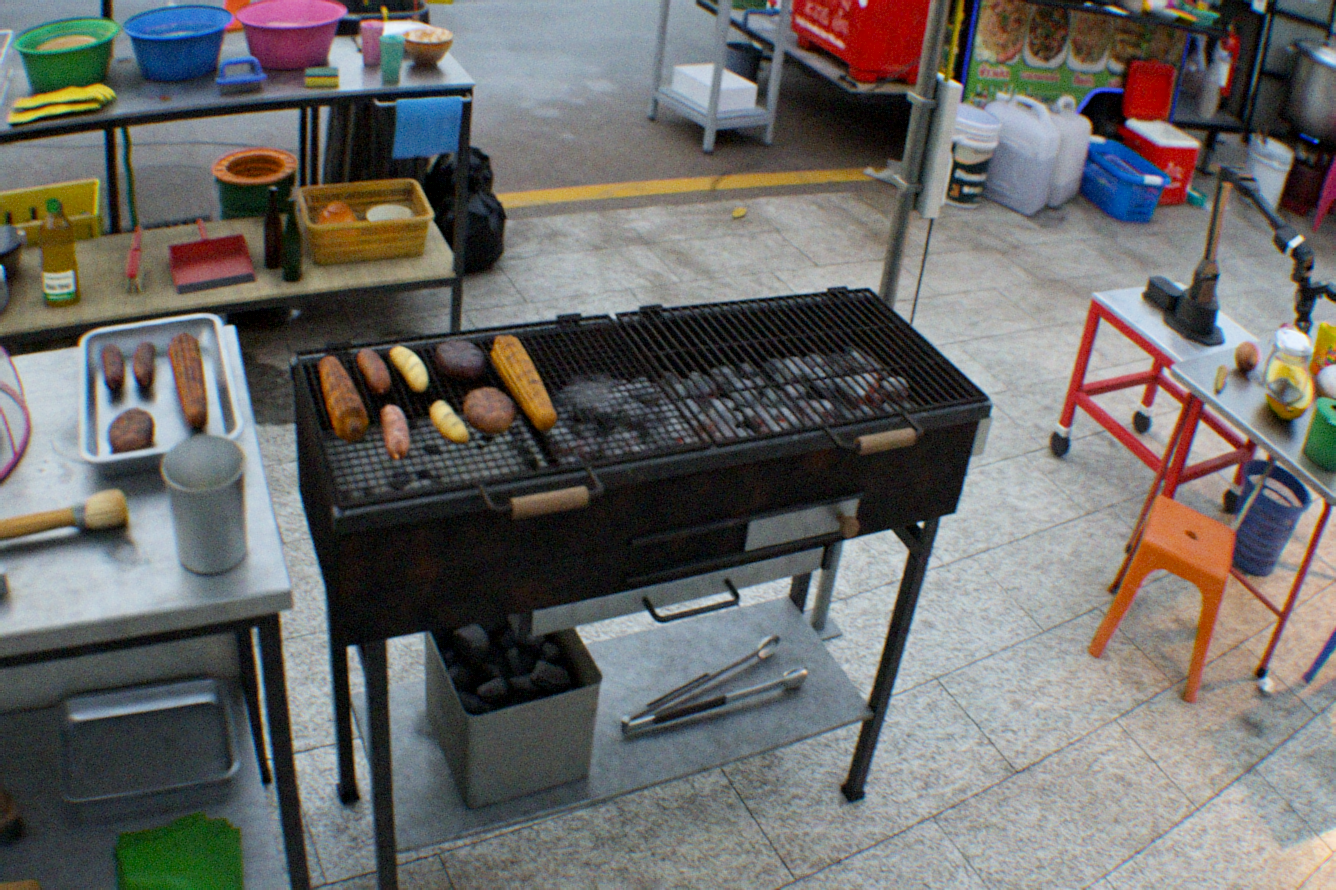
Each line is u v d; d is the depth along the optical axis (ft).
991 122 16.541
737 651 7.106
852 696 6.894
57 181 13.394
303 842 4.583
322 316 11.328
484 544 4.868
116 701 5.794
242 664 6.107
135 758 5.588
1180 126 19.735
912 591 6.395
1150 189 18.312
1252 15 19.902
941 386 6.210
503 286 12.365
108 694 5.765
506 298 12.145
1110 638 8.491
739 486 5.388
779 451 5.327
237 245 10.663
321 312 11.392
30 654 3.594
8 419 4.163
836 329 6.250
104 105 8.766
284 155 11.980
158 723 5.825
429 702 6.175
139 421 4.439
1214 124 20.201
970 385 5.991
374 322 11.364
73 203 11.236
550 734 5.803
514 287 12.378
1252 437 8.284
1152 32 18.286
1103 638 8.524
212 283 10.055
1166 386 11.249
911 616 6.503
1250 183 9.196
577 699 5.776
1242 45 20.289
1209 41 21.084
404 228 10.802
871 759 7.027
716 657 7.037
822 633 8.441
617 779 6.129
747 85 16.980
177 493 3.747
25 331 9.037
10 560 3.749
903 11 16.285
